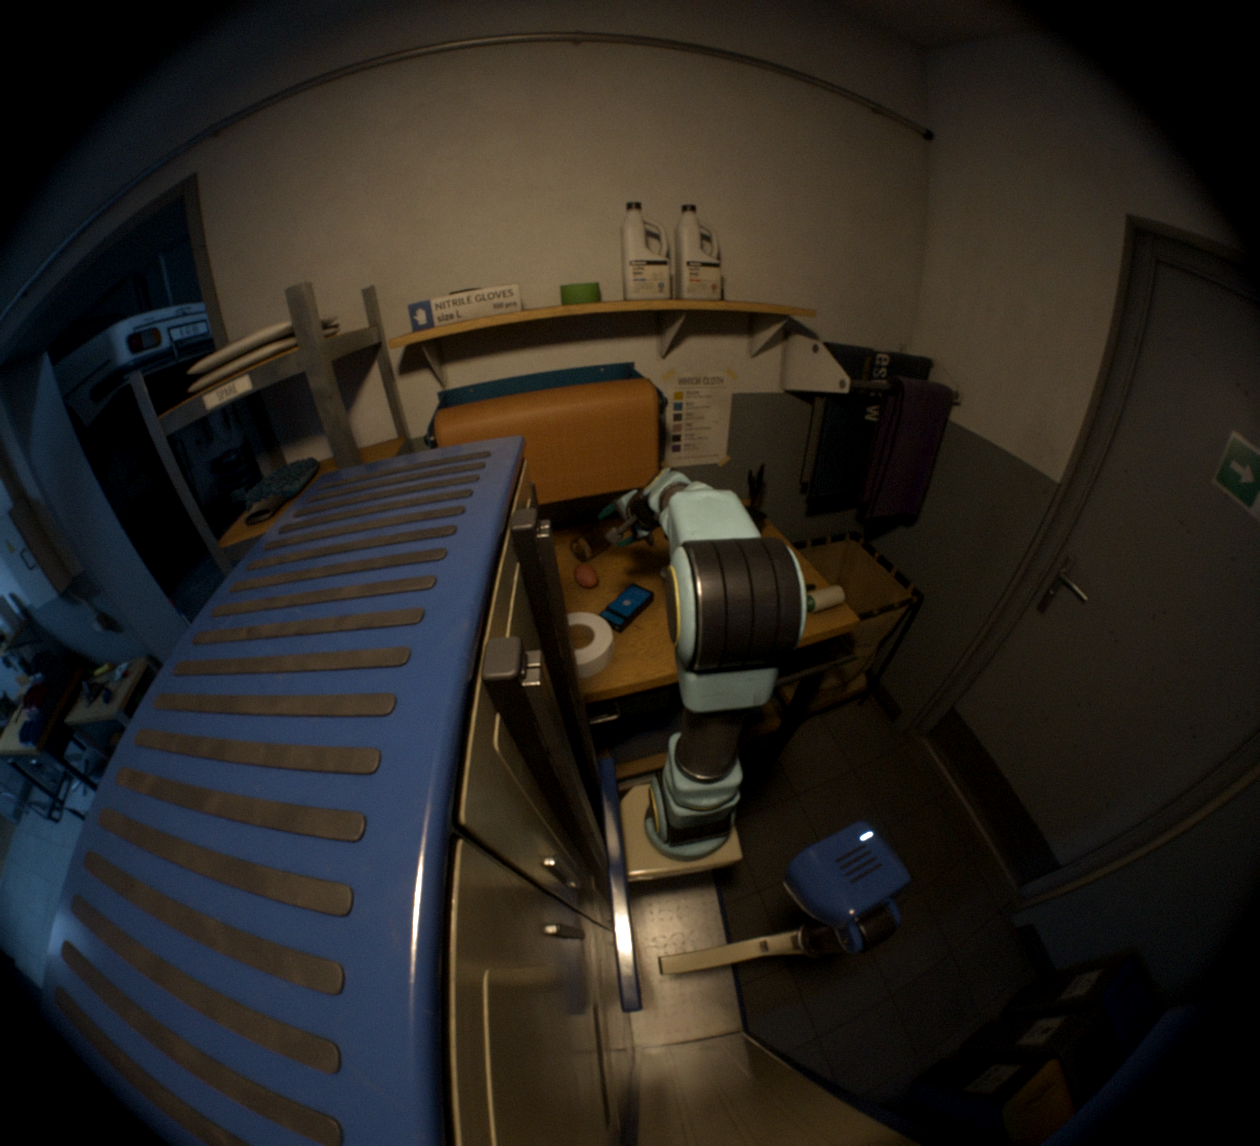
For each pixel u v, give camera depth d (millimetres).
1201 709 338
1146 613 536
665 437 1165
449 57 349
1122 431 520
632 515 696
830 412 1033
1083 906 541
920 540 1335
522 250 742
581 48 398
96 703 791
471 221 663
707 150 634
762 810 1411
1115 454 563
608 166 638
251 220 454
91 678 886
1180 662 421
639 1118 297
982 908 907
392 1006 70
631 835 625
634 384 770
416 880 103
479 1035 91
